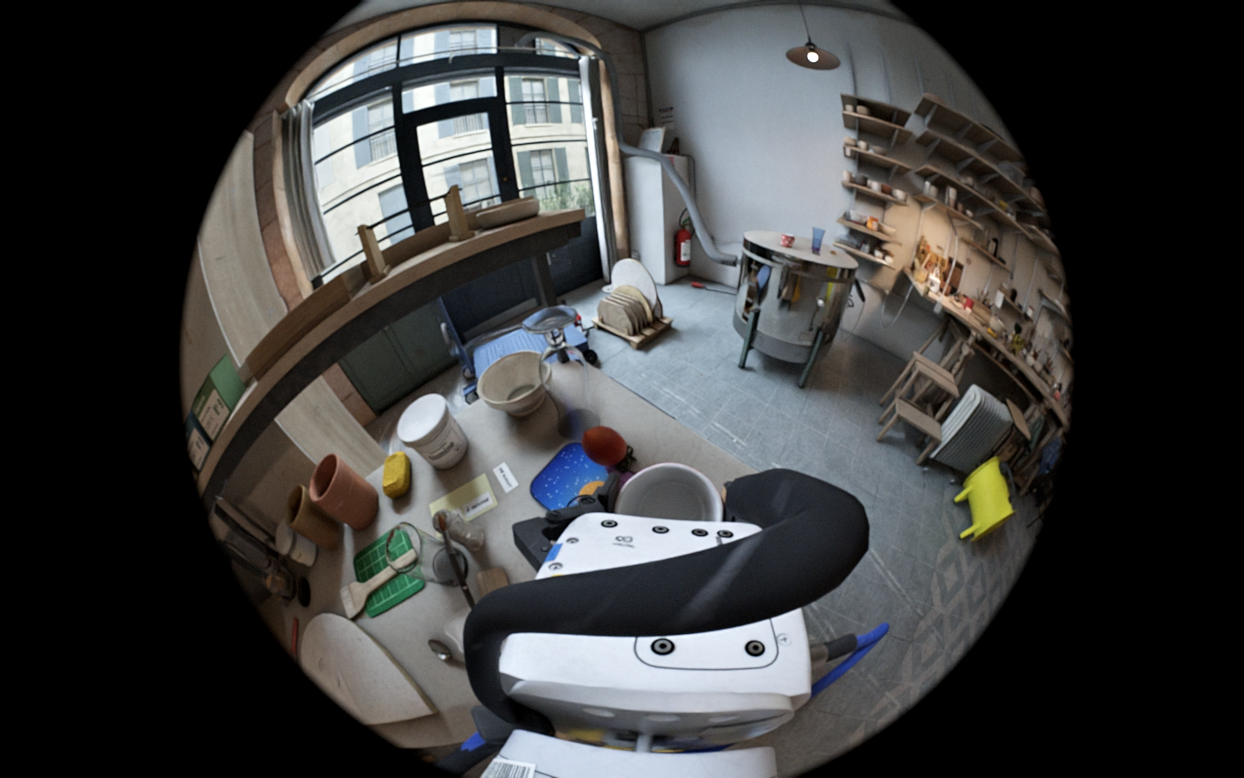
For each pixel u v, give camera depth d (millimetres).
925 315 1200
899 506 694
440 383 1815
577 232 344
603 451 329
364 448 494
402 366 1579
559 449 404
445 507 310
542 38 936
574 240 2702
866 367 1539
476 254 257
